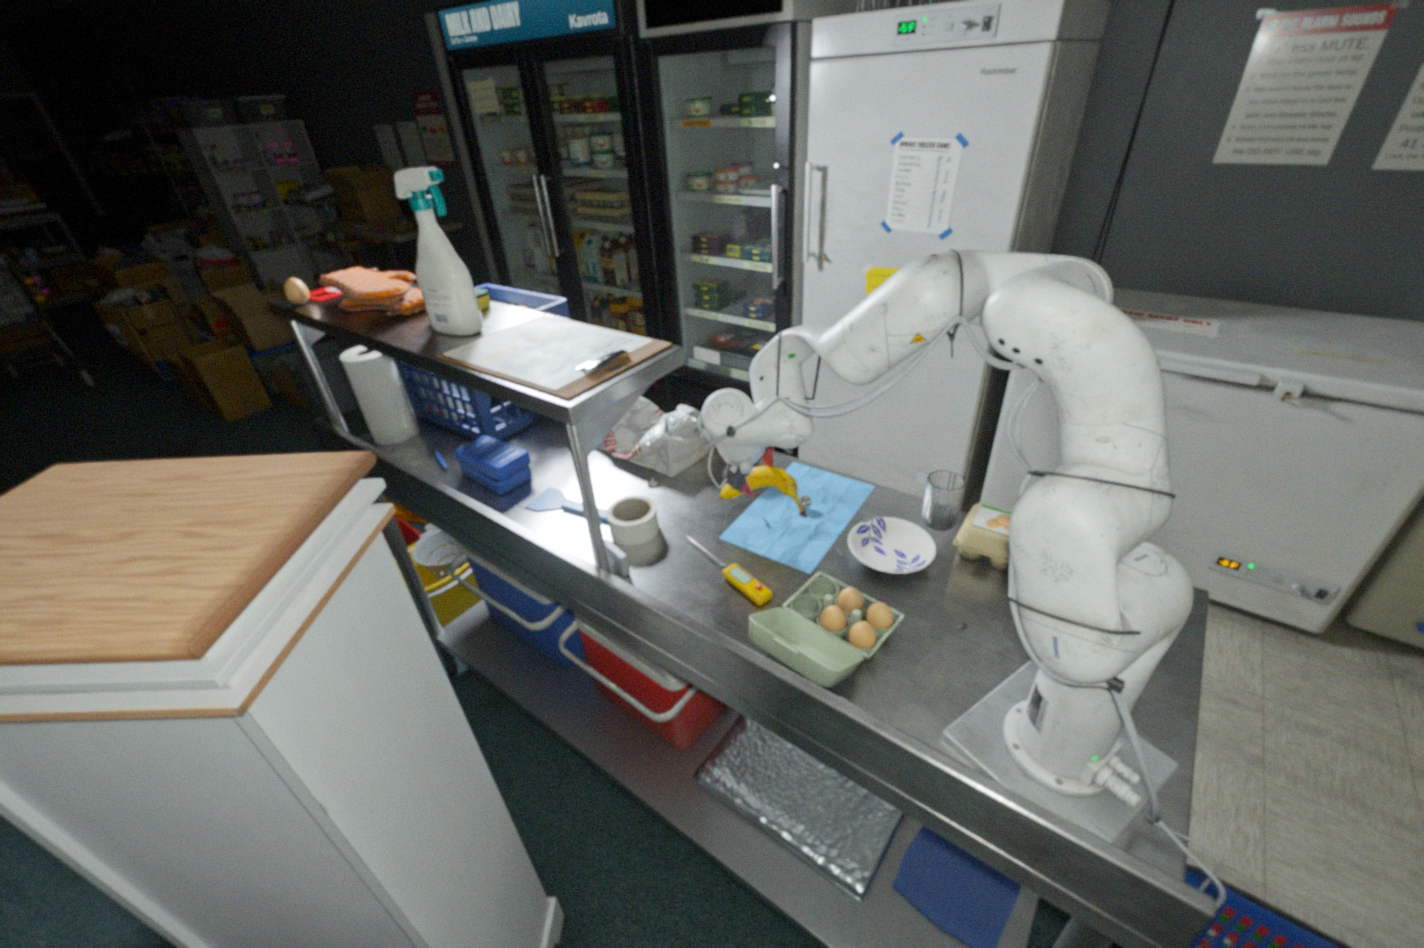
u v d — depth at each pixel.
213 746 0.600
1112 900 0.601
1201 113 2.069
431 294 1.045
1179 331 1.924
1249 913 1.075
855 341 0.680
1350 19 1.789
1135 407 0.519
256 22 5.382
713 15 2.115
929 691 0.847
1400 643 1.914
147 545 0.586
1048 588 0.544
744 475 0.986
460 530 1.217
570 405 0.817
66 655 0.479
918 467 2.464
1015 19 1.637
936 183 1.931
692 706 1.458
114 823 0.685
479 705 1.908
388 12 4.286
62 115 10.383
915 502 1.215
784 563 1.085
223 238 6.104
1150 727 0.784
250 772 0.625
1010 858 0.666
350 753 0.689
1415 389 1.531
